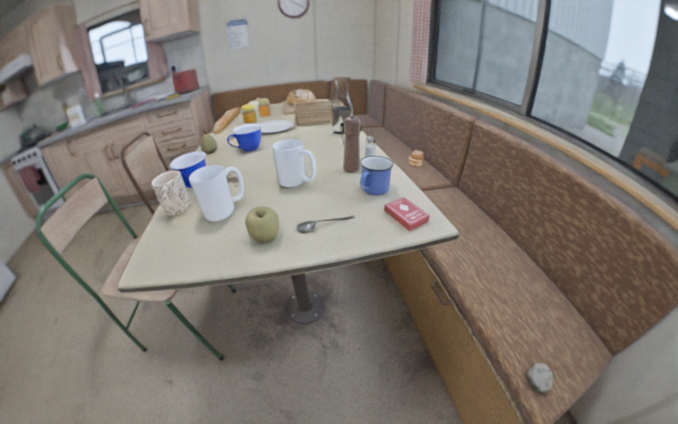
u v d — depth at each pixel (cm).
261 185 69.2
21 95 111.8
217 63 187.6
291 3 172.0
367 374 86.7
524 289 67.3
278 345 97.5
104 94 163.8
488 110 97.4
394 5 157.7
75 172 148.8
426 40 126.7
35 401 41.2
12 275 90.3
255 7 167.6
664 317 26.6
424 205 60.0
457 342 71.5
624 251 41.7
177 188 55.1
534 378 40.9
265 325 105.7
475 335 62.1
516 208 86.3
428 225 53.5
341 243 49.4
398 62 176.9
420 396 77.0
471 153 109.6
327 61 212.7
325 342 99.5
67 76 129.1
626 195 44.6
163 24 132.4
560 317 55.8
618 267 43.4
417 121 154.6
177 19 134.2
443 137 130.1
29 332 69.0
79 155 142.5
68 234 55.2
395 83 189.7
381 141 178.1
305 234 51.7
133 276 39.6
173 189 54.0
